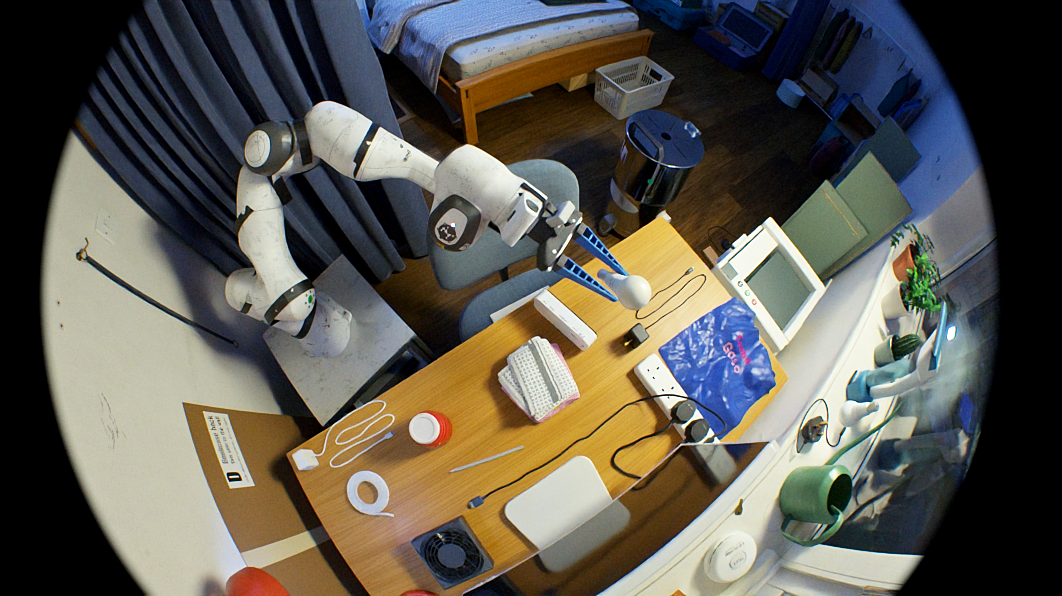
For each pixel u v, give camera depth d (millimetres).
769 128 2247
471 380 808
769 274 1007
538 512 685
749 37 2454
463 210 565
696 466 484
